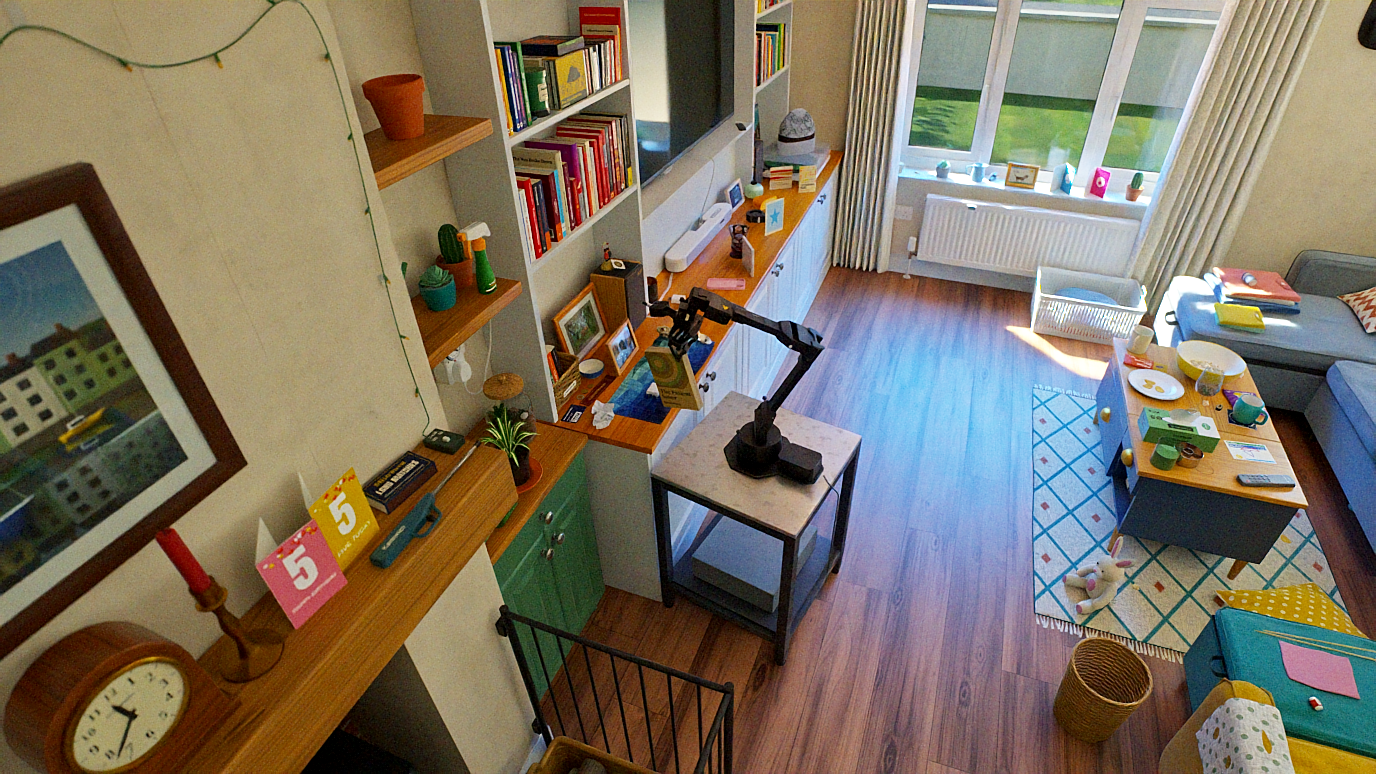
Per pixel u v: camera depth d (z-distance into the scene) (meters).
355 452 1.080
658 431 2.074
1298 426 3.119
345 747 1.269
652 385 2.225
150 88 0.694
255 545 0.931
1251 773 1.348
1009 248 4.019
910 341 3.786
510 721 1.752
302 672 0.856
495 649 1.613
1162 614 2.329
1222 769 1.436
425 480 1.135
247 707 0.817
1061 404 3.294
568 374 2.165
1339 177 3.290
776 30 3.542
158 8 0.685
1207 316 3.123
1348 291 3.237
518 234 1.750
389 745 1.735
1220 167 3.405
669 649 2.300
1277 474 2.250
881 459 3.029
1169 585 2.425
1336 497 2.747
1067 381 3.454
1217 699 1.530
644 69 2.376
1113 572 2.270
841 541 2.421
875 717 2.085
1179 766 1.628
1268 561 2.491
